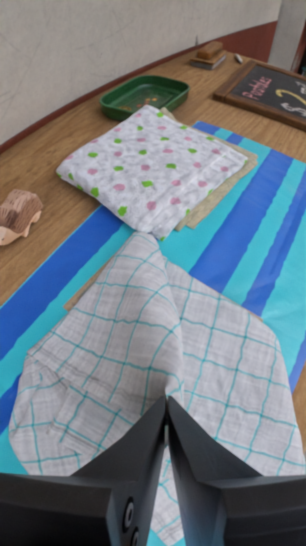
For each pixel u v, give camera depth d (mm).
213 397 198
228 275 265
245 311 224
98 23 376
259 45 1052
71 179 310
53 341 205
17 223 263
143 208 278
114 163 312
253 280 263
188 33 594
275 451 173
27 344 222
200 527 52
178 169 307
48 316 237
